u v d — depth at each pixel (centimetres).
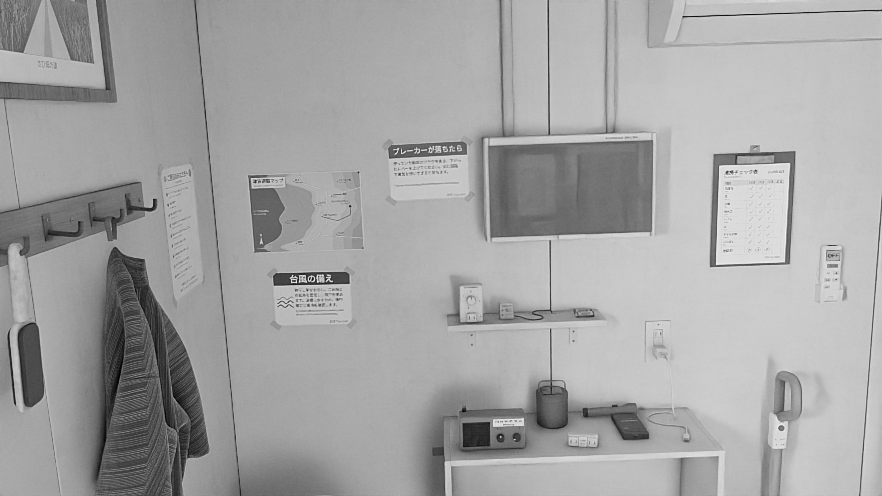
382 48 191.7
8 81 103.4
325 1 189.3
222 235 200.1
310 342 206.0
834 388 210.7
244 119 194.5
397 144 196.1
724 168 197.6
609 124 193.7
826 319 206.9
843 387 210.7
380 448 212.1
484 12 190.4
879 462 215.1
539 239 191.8
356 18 190.2
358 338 206.0
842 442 213.8
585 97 194.8
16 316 97.0
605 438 192.5
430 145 196.2
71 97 119.3
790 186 198.8
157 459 118.3
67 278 119.8
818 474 215.5
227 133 195.1
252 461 212.3
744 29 179.9
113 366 125.4
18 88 104.2
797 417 194.8
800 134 197.3
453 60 192.5
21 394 97.7
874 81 195.0
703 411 211.4
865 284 205.2
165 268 162.6
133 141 147.9
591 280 203.9
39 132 113.0
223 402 201.4
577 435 188.6
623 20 191.3
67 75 120.2
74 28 123.1
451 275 203.0
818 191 200.2
